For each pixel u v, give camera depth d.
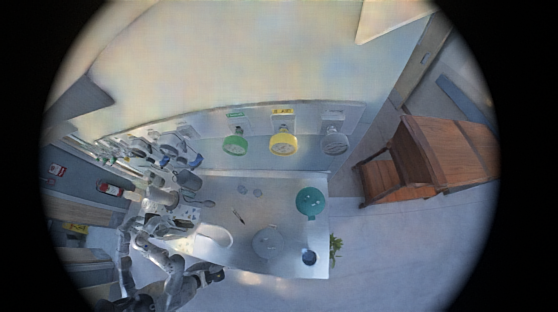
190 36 0.154
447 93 0.899
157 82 0.232
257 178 0.737
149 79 0.221
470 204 0.866
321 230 0.556
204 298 1.056
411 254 0.907
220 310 0.979
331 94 0.248
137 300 0.271
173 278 0.320
